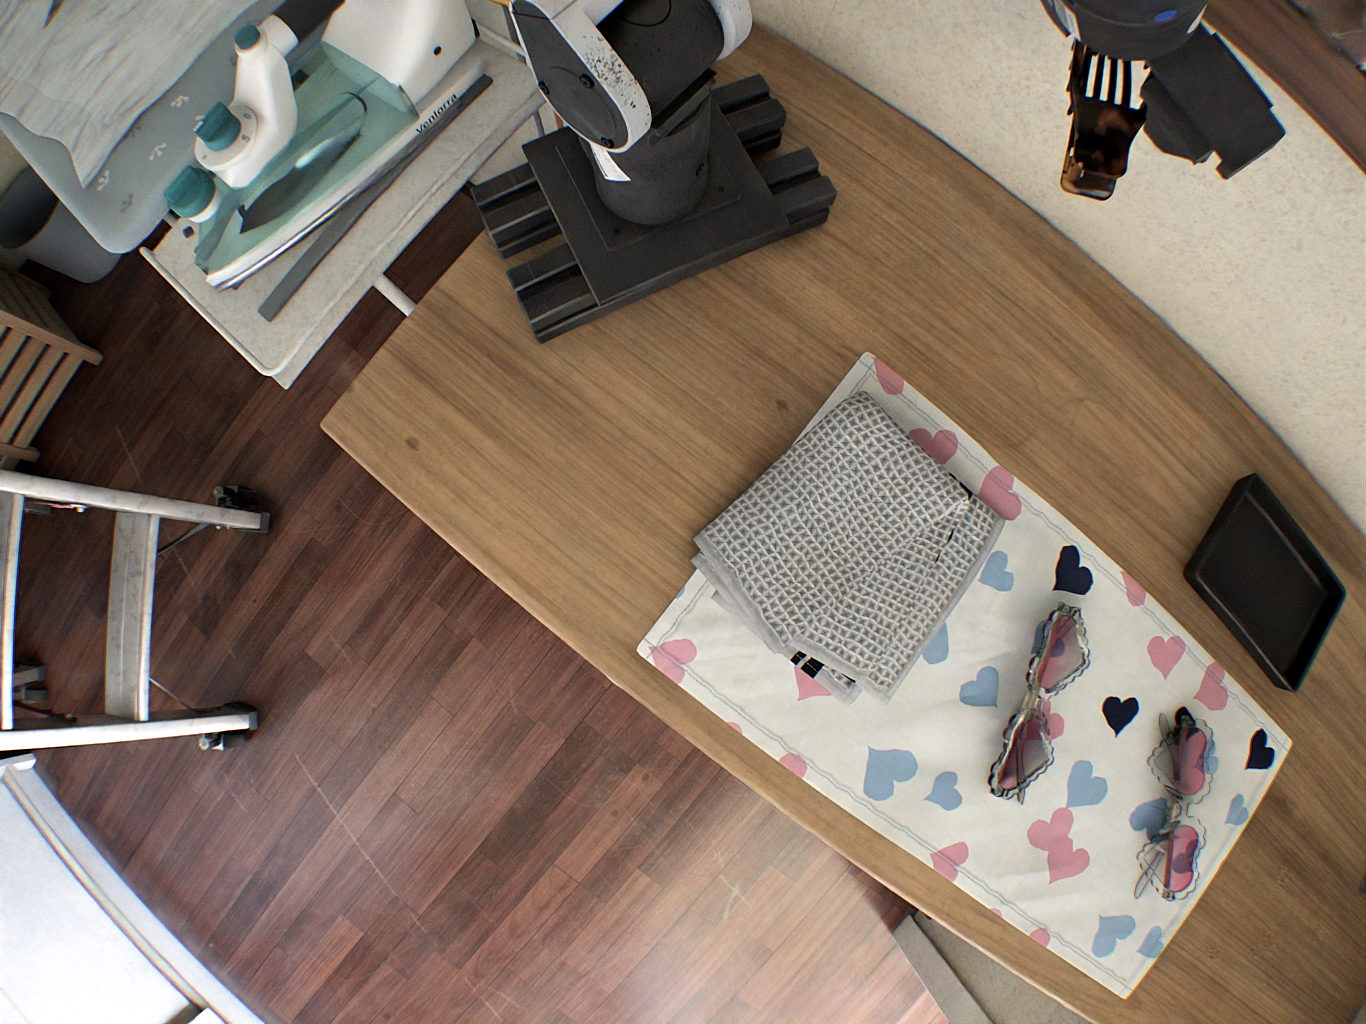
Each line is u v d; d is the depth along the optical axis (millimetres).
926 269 470
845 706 434
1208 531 441
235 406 1385
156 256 520
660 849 1278
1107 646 437
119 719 1006
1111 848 419
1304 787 422
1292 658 430
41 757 1286
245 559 1345
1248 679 434
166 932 1231
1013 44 366
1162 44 181
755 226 424
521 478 453
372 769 1295
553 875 1271
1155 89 205
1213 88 186
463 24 468
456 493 451
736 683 436
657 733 1306
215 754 1295
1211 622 439
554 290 425
